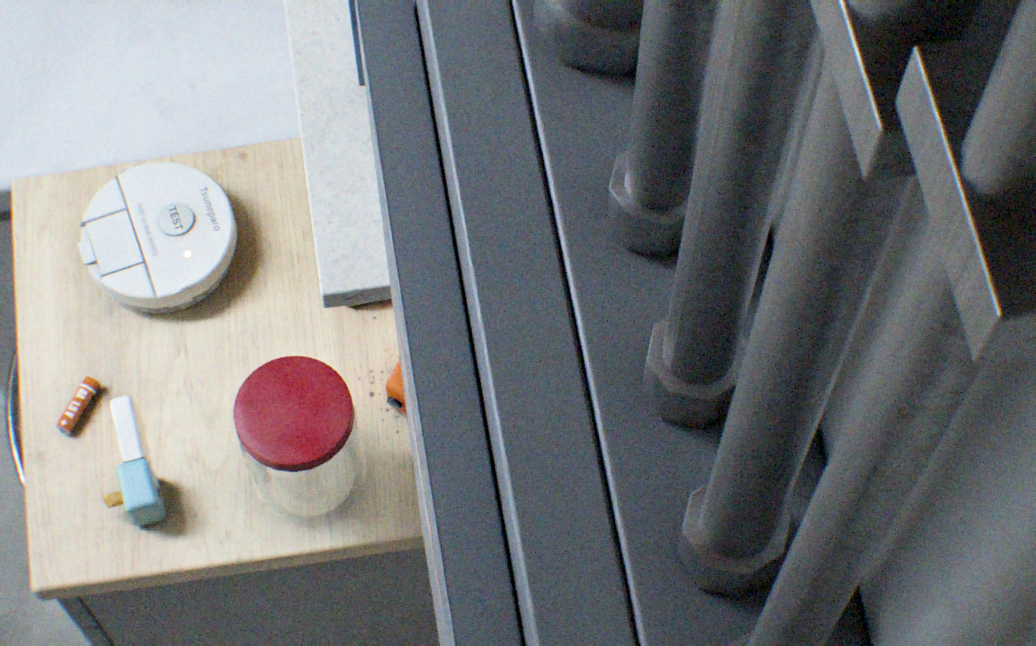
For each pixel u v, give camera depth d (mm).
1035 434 364
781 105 402
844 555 380
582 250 582
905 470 334
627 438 553
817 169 329
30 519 1413
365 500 1423
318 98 1116
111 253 1474
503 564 577
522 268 579
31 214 1536
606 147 599
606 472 549
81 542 1405
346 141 1102
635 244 577
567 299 574
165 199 1496
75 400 1443
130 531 1410
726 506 483
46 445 1442
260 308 1497
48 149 1623
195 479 1430
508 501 546
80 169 1557
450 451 594
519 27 621
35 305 1497
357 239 1072
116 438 1445
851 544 373
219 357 1477
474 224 586
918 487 456
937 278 273
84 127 1634
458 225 602
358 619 1597
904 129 272
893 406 313
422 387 604
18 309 1496
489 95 608
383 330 1489
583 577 533
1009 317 242
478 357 597
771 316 386
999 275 245
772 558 513
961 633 434
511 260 580
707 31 479
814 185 334
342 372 1472
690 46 483
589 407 558
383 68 660
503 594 572
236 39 1677
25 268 1513
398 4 673
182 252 1474
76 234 1528
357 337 1486
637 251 581
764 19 371
